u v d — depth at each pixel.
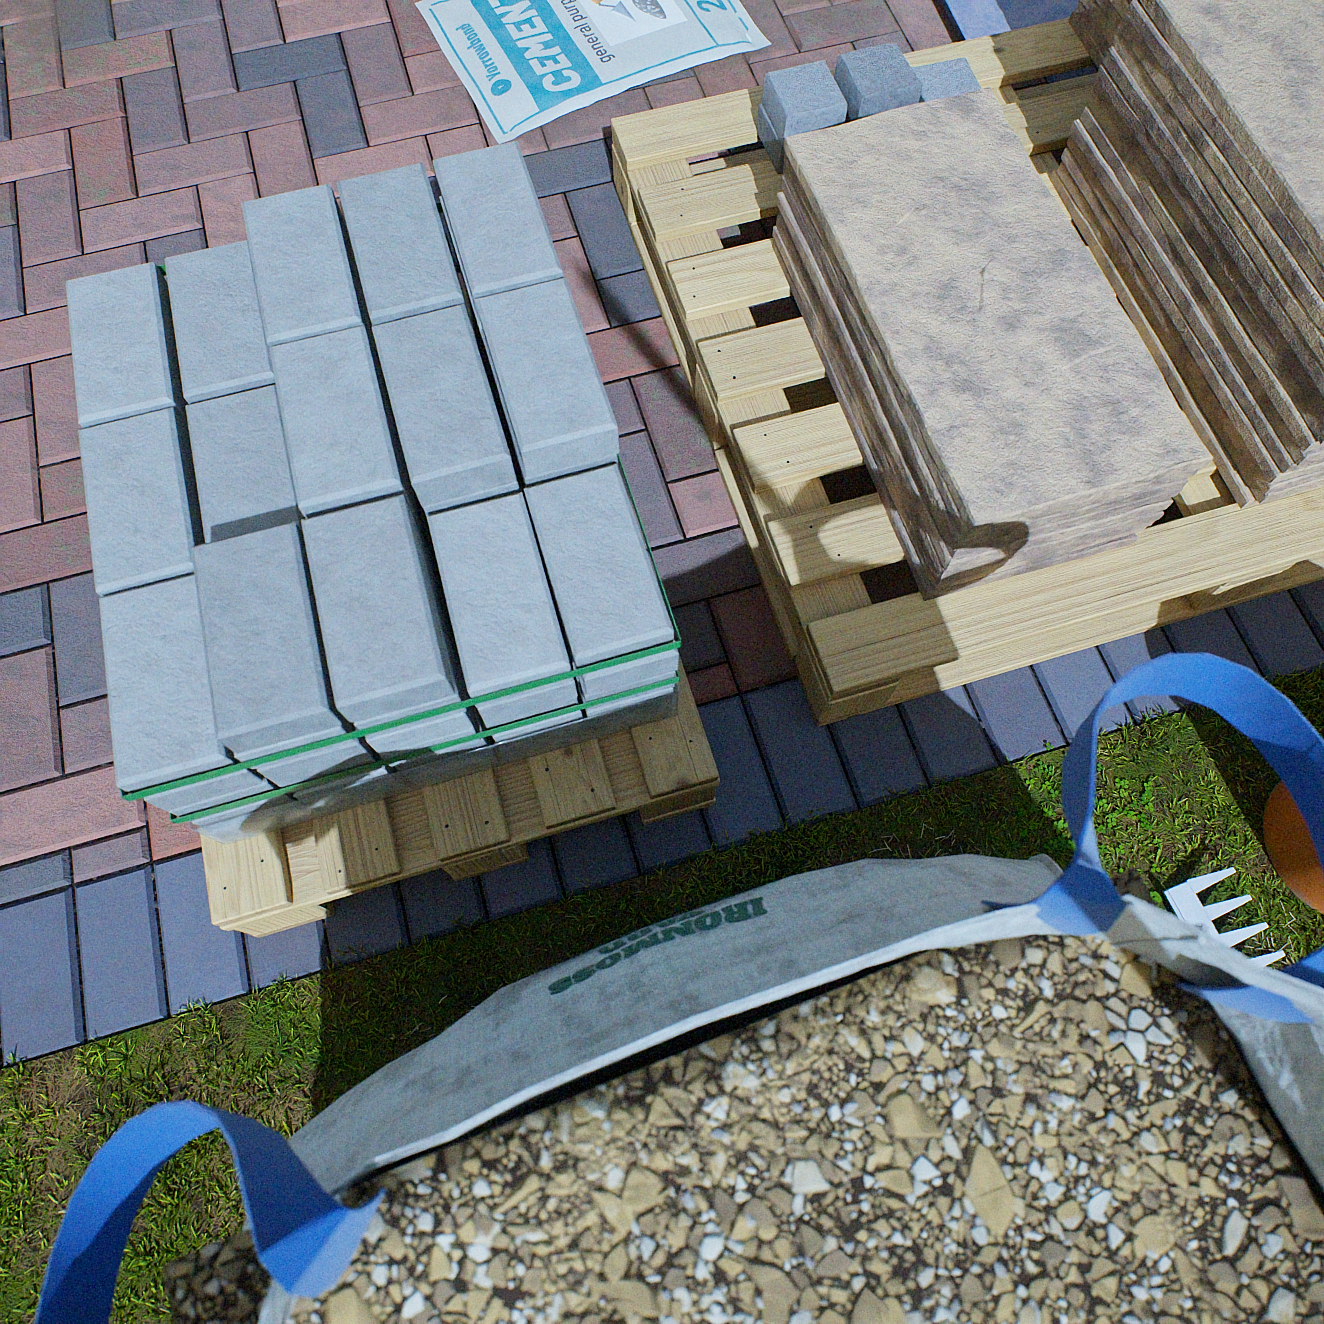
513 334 1.032
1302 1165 0.753
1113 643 1.383
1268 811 1.273
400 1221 0.639
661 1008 0.765
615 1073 1.169
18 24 1.848
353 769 1.035
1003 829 1.288
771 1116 0.684
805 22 1.840
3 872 1.273
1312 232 1.081
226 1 1.868
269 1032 1.200
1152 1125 0.720
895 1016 0.727
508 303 1.047
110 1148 0.696
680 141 1.537
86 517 1.462
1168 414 1.120
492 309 1.044
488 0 1.841
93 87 1.786
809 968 0.768
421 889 1.263
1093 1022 0.746
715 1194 0.658
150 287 1.120
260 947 1.238
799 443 1.336
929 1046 0.720
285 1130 1.161
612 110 1.761
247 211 1.095
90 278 1.125
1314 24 1.192
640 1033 0.748
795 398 1.508
